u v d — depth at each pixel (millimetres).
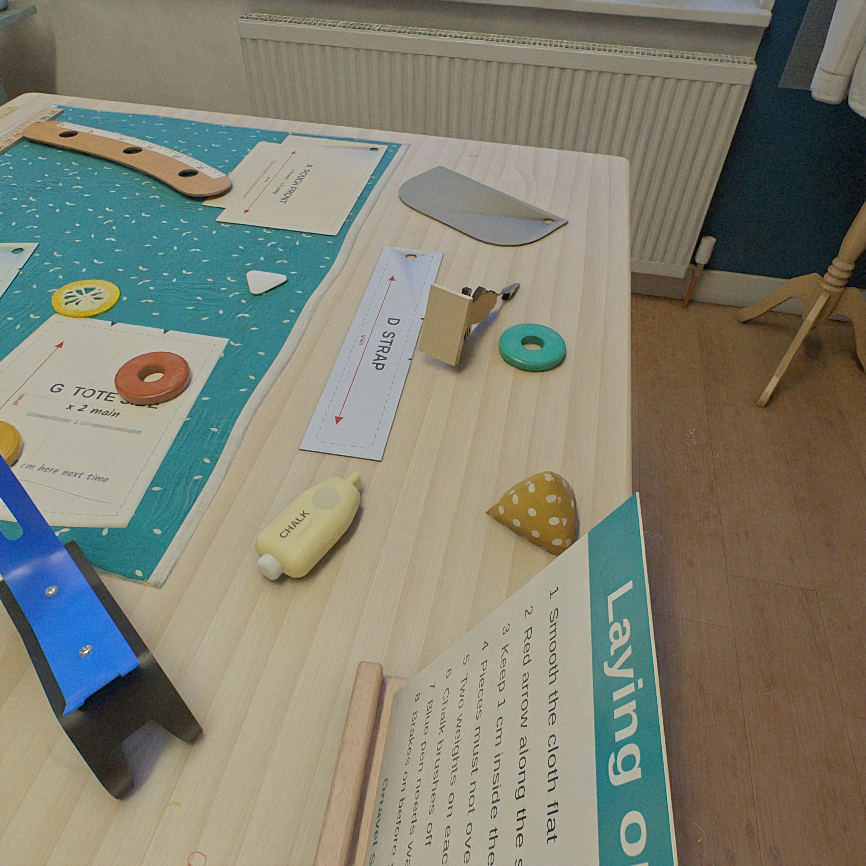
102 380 552
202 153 859
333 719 366
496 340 603
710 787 1184
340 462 496
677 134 1802
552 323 623
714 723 1263
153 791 339
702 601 1444
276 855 321
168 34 1981
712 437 1792
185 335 596
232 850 322
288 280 661
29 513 402
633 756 168
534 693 224
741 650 1367
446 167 848
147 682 336
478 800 231
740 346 2071
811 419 1850
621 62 1702
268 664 387
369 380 559
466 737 258
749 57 1693
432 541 449
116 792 328
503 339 590
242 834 326
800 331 1803
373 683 350
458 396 550
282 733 360
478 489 482
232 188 790
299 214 751
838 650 1372
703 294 2210
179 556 436
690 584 1473
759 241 2060
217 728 361
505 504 451
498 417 534
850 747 1238
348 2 1822
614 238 735
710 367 1997
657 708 167
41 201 761
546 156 879
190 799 337
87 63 2095
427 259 693
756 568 1506
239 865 317
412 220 752
